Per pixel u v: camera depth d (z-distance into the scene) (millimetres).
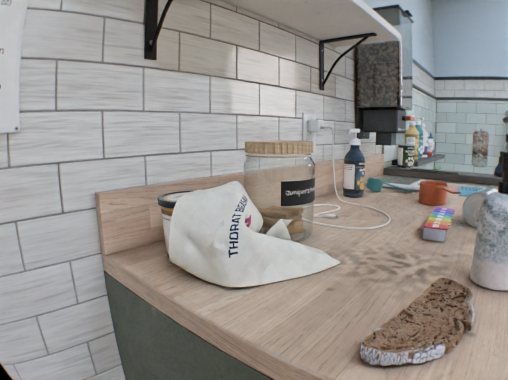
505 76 1881
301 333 294
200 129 633
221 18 640
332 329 299
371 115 1121
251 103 737
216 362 321
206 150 651
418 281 390
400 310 325
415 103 1771
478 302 319
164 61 553
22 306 392
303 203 546
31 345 397
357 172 928
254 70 733
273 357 264
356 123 1163
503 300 312
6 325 367
